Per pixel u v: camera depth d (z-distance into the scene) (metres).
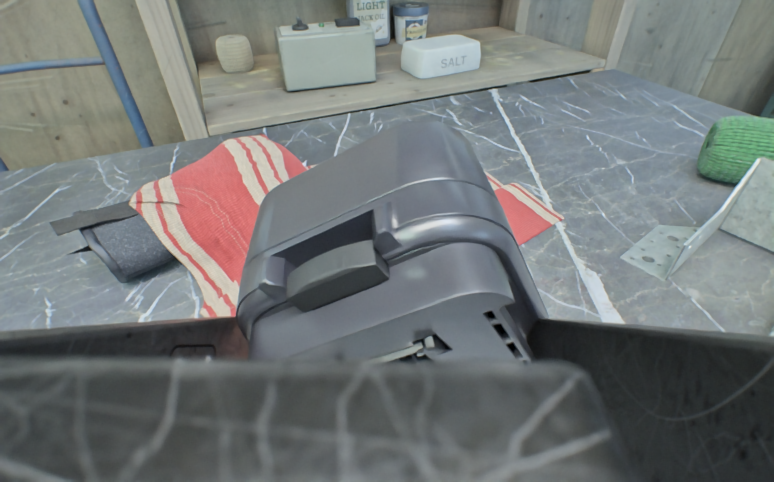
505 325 0.087
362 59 0.812
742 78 1.990
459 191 0.088
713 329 0.313
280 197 0.114
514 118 0.649
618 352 0.074
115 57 0.774
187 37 0.920
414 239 0.082
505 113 0.666
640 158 0.534
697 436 0.055
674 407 0.060
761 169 0.361
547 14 1.354
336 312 0.087
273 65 0.977
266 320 0.096
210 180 0.368
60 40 0.901
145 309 0.341
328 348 0.086
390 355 0.091
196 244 0.353
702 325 0.316
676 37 1.653
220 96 0.808
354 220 0.087
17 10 0.846
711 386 0.053
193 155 0.567
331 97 0.791
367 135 0.609
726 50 1.822
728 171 0.451
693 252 0.376
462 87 0.845
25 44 0.881
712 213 0.434
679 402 0.059
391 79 0.873
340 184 0.103
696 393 0.055
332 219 0.095
